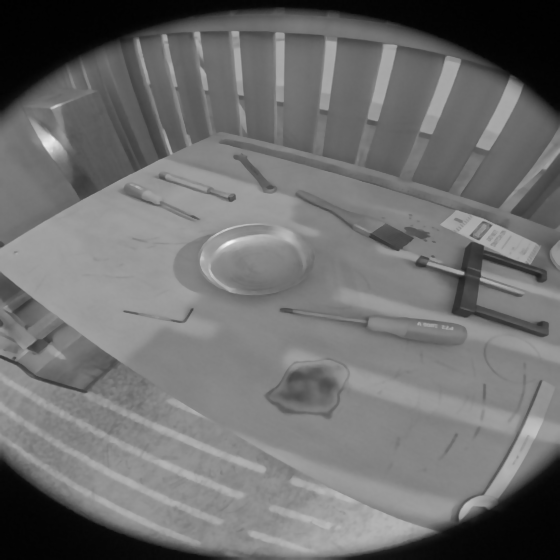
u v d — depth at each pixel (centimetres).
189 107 84.2
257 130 80.0
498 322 34.6
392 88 53.8
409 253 42.5
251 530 78.8
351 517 81.3
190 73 73.0
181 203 49.9
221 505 83.8
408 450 26.2
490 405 28.7
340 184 53.6
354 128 65.7
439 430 27.3
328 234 45.0
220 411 28.7
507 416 27.8
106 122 78.4
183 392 29.9
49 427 97.3
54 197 70.9
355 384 30.5
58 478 85.5
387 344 33.4
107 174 89.6
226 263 40.0
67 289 38.2
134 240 44.1
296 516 81.9
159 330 34.4
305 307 36.6
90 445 94.3
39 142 59.5
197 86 76.0
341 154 73.6
